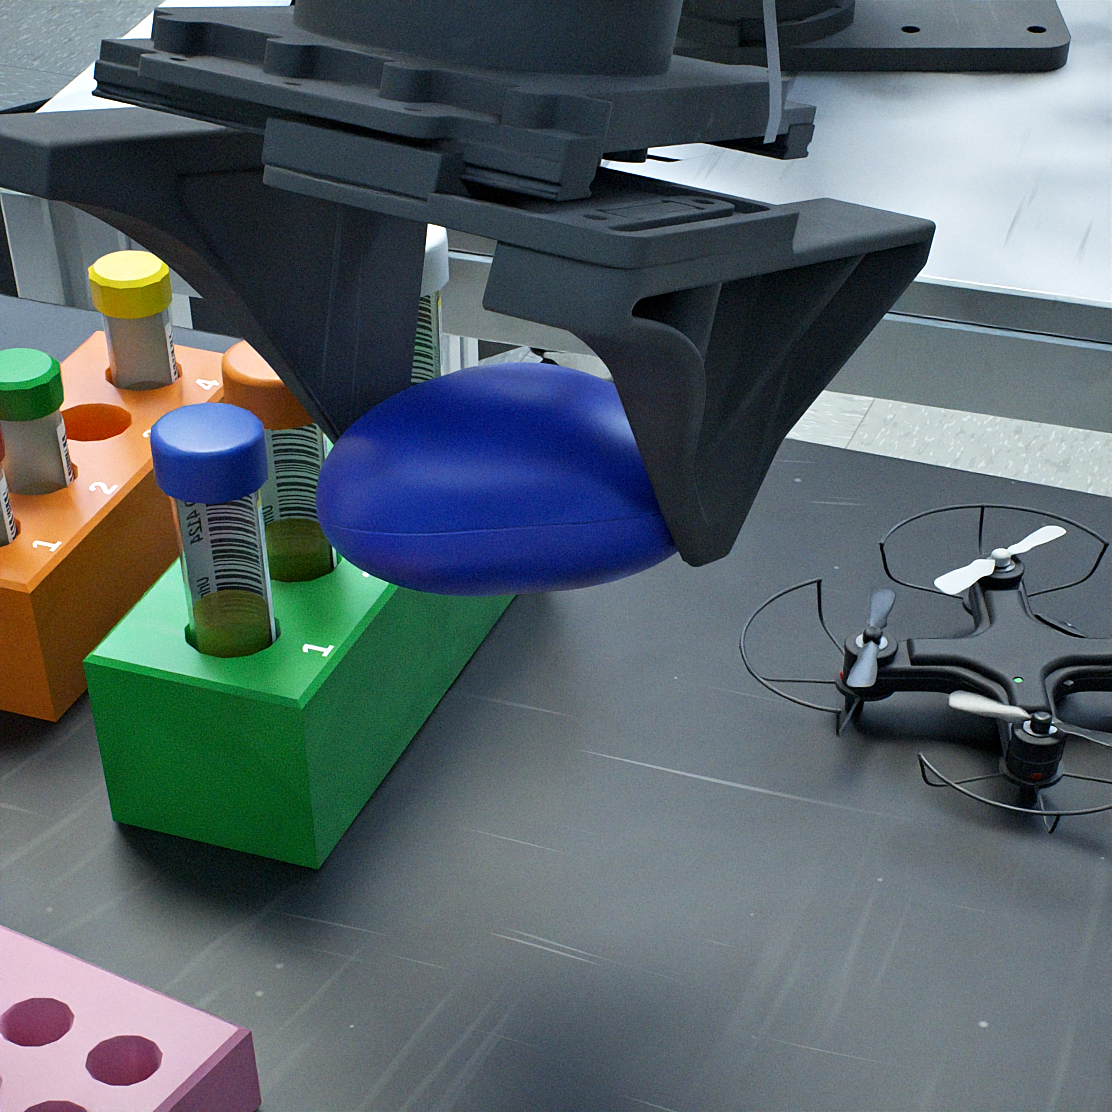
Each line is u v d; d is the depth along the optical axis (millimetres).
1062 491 672
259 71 367
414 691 577
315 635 530
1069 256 728
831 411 2217
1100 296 709
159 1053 471
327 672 521
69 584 576
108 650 525
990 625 588
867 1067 505
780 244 371
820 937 535
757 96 397
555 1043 510
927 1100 498
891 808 568
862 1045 510
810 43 823
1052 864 554
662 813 567
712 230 351
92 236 792
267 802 538
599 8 370
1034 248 731
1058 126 796
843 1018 516
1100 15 865
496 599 616
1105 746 586
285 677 518
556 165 344
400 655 561
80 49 2816
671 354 364
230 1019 515
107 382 628
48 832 560
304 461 543
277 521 555
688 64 407
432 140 353
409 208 349
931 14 843
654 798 571
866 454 685
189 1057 470
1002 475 2137
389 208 351
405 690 571
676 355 365
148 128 403
